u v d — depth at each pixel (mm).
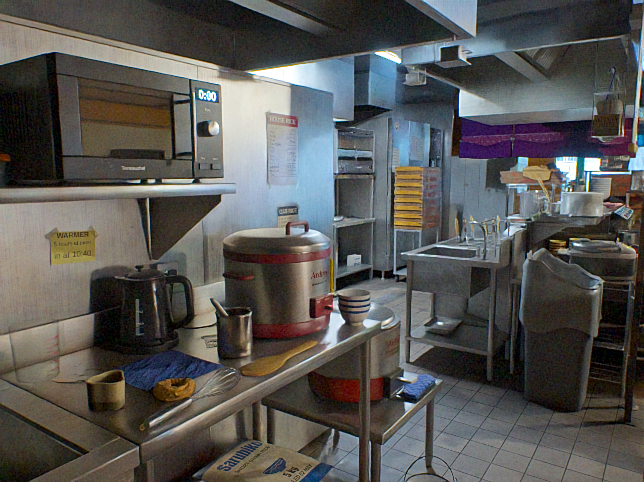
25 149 1107
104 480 887
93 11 2144
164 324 1455
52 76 1013
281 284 1510
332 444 2544
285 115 2168
